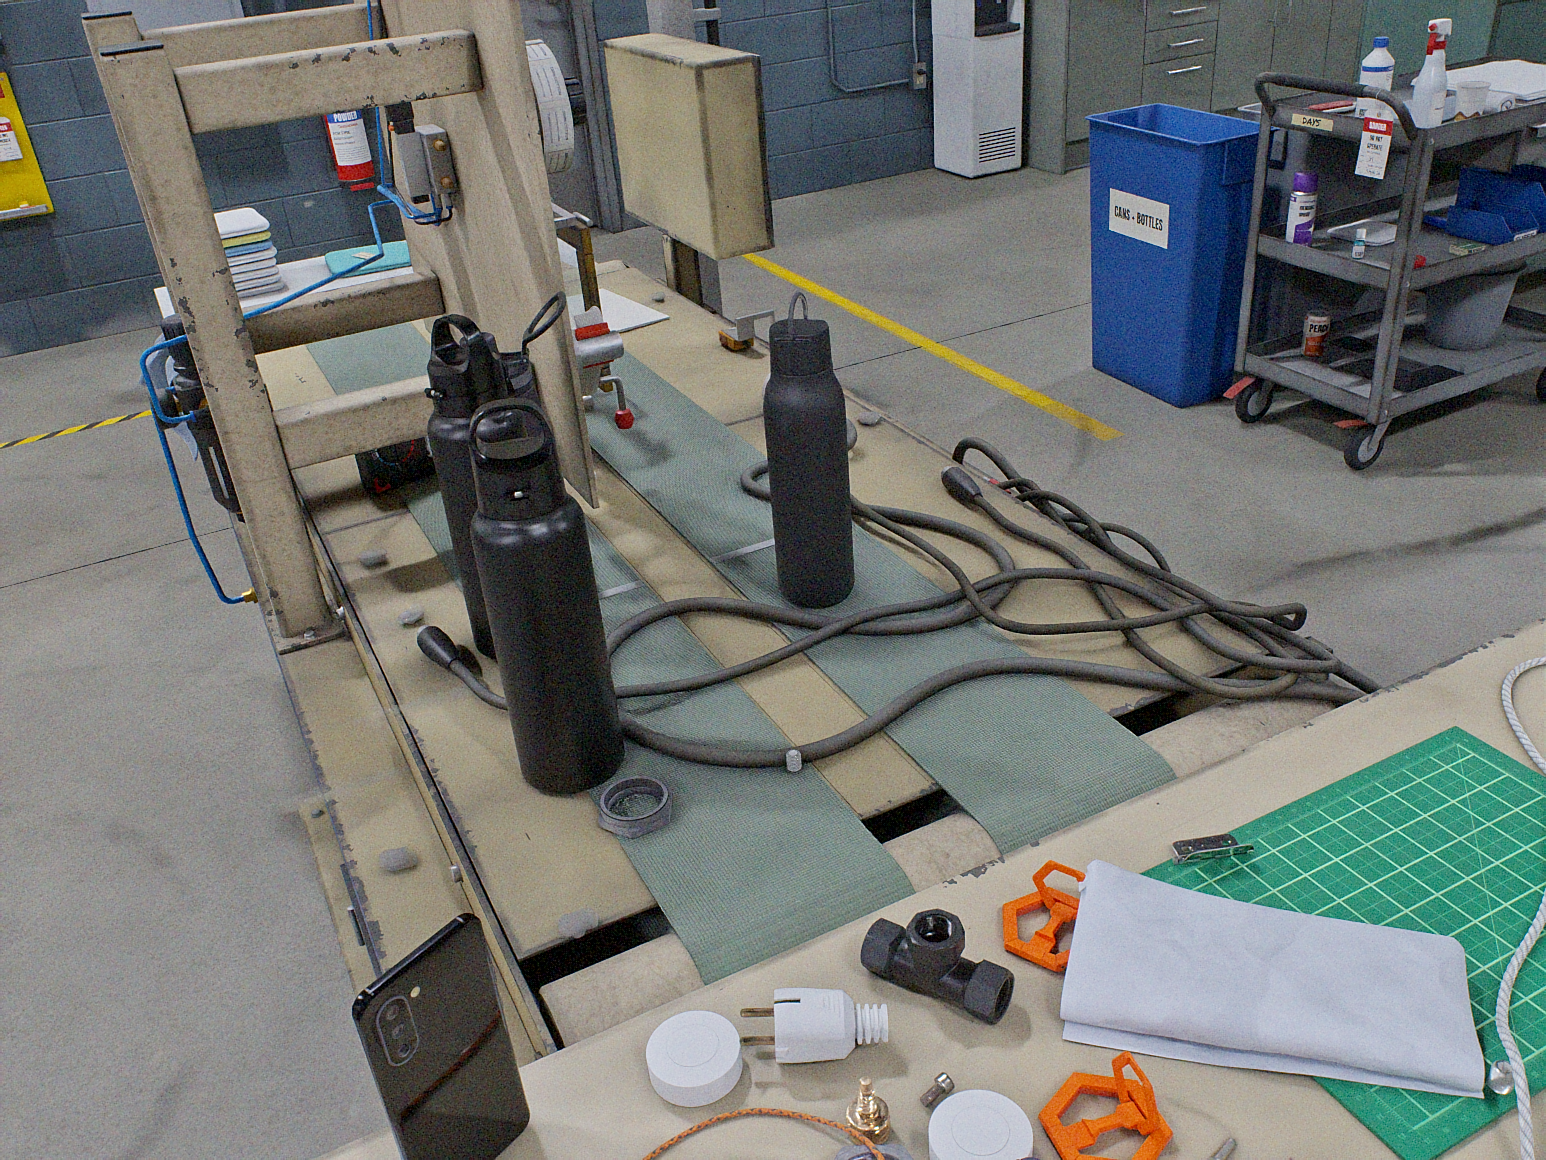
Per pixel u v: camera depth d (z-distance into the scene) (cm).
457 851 94.2
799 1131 66.0
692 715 104.8
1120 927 71.9
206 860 237.8
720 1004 73.6
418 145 136.8
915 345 441.0
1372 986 67.4
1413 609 278.9
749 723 103.3
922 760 97.6
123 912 227.4
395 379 178.1
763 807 94.3
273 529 125.7
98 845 243.9
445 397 102.4
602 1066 70.5
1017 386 402.9
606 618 119.0
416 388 127.3
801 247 554.0
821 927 84.6
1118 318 391.2
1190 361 371.0
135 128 106.5
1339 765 87.4
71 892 233.0
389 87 114.5
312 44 144.2
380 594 126.7
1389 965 68.5
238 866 235.7
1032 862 81.6
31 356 504.5
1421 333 370.6
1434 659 262.7
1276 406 375.3
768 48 594.7
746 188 189.7
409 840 103.4
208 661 298.1
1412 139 292.3
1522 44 368.3
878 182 642.8
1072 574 116.6
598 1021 79.3
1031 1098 66.7
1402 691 93.9
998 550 122.4
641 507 138.8
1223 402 380.6
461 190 137.5
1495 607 277.2
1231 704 101.4
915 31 622.3
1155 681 102.8
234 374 118.1
